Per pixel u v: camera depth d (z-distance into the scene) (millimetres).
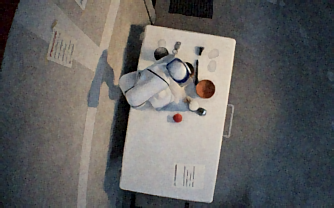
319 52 2716
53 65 805
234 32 2658
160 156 1637
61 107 916
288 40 2699
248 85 2610
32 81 679
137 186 1603
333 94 2679
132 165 1615
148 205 2404
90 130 1291
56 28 772
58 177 926
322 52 2720
